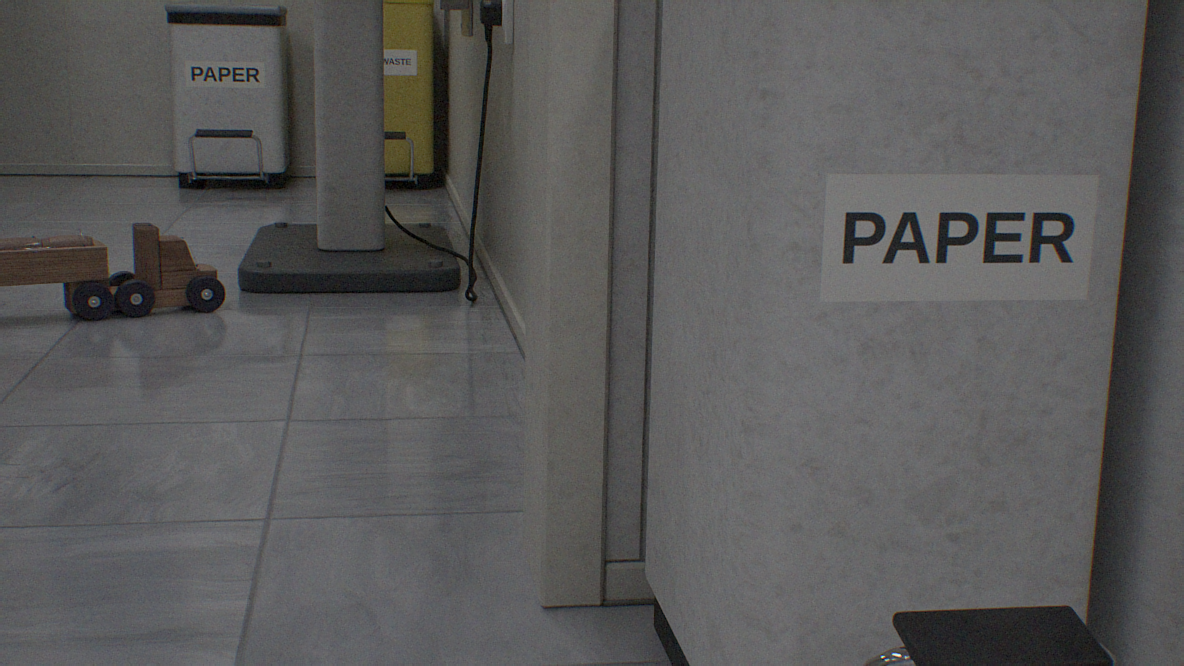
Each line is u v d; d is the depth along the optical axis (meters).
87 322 1.940
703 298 0.786
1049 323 0.696
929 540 0.710
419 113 3.496
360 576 1.073
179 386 1.614
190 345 1.817
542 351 0.993
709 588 0.780
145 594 1.032
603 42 0.942
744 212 0.699
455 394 1.605
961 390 0.696
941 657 0.621
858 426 0.692
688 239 0.822
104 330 1.893
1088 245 0.690
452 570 1.088
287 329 1.923
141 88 3.686
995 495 0.711
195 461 1.343
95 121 3.687
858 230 0.671
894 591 0.713
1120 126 0.683
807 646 0.713
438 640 0.965
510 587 1.058
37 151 3.681
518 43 1.907
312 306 2.081
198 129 3.370
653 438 0.930
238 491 1.260
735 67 0.713
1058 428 0.708
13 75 3.635
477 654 0.945
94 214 2.990
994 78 0.666
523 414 1.528
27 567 1.078
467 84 2.901
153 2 3.648
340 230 2.350
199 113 3.421
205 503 1.227
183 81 3.401
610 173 0.961
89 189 3.416
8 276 1.900
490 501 1.247
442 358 1.776
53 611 1.000
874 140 0.664
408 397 1.587
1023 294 0.690
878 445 0.696
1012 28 0.663
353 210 2.346
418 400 1.576
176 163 3.446
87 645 0.947
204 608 1.010
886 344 0.686
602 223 0.967
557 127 0.949
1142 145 0.744
